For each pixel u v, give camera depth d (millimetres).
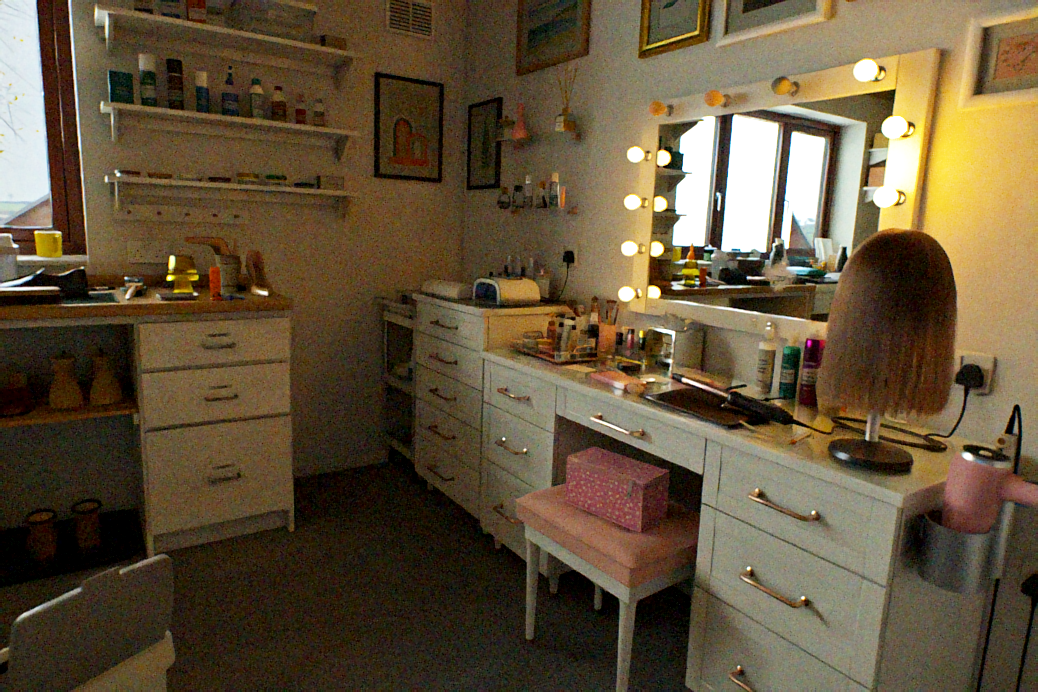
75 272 2074
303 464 3008
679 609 2057
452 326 2443
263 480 2365
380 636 1865
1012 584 1387
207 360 2195
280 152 2750
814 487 1247
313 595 2058
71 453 2475
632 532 1590
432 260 3225
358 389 3115
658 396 1662
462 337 2424
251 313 2269
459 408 2484
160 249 2551
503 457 2193
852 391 1184
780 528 1315
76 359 2436
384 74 2922
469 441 2433
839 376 1194
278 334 2312
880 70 1512
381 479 3016
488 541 2457
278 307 2273
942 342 1158
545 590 2137
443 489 2635
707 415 1502
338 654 1780
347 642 1833
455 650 1816
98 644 1099
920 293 1125
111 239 2463
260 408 2318
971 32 1366
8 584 2040
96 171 2404
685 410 1538
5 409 1989
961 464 1084
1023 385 1349
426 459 2760
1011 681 1399
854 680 1208
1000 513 1236
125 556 2210
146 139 2475
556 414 1939
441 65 3090
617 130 2308
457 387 2481
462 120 3196
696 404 1601
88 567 2157
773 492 1327
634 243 2171
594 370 1963
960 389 1447
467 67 3149
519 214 2854
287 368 2349
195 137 2565
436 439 2661
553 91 2600
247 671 1700
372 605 2016
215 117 2434
